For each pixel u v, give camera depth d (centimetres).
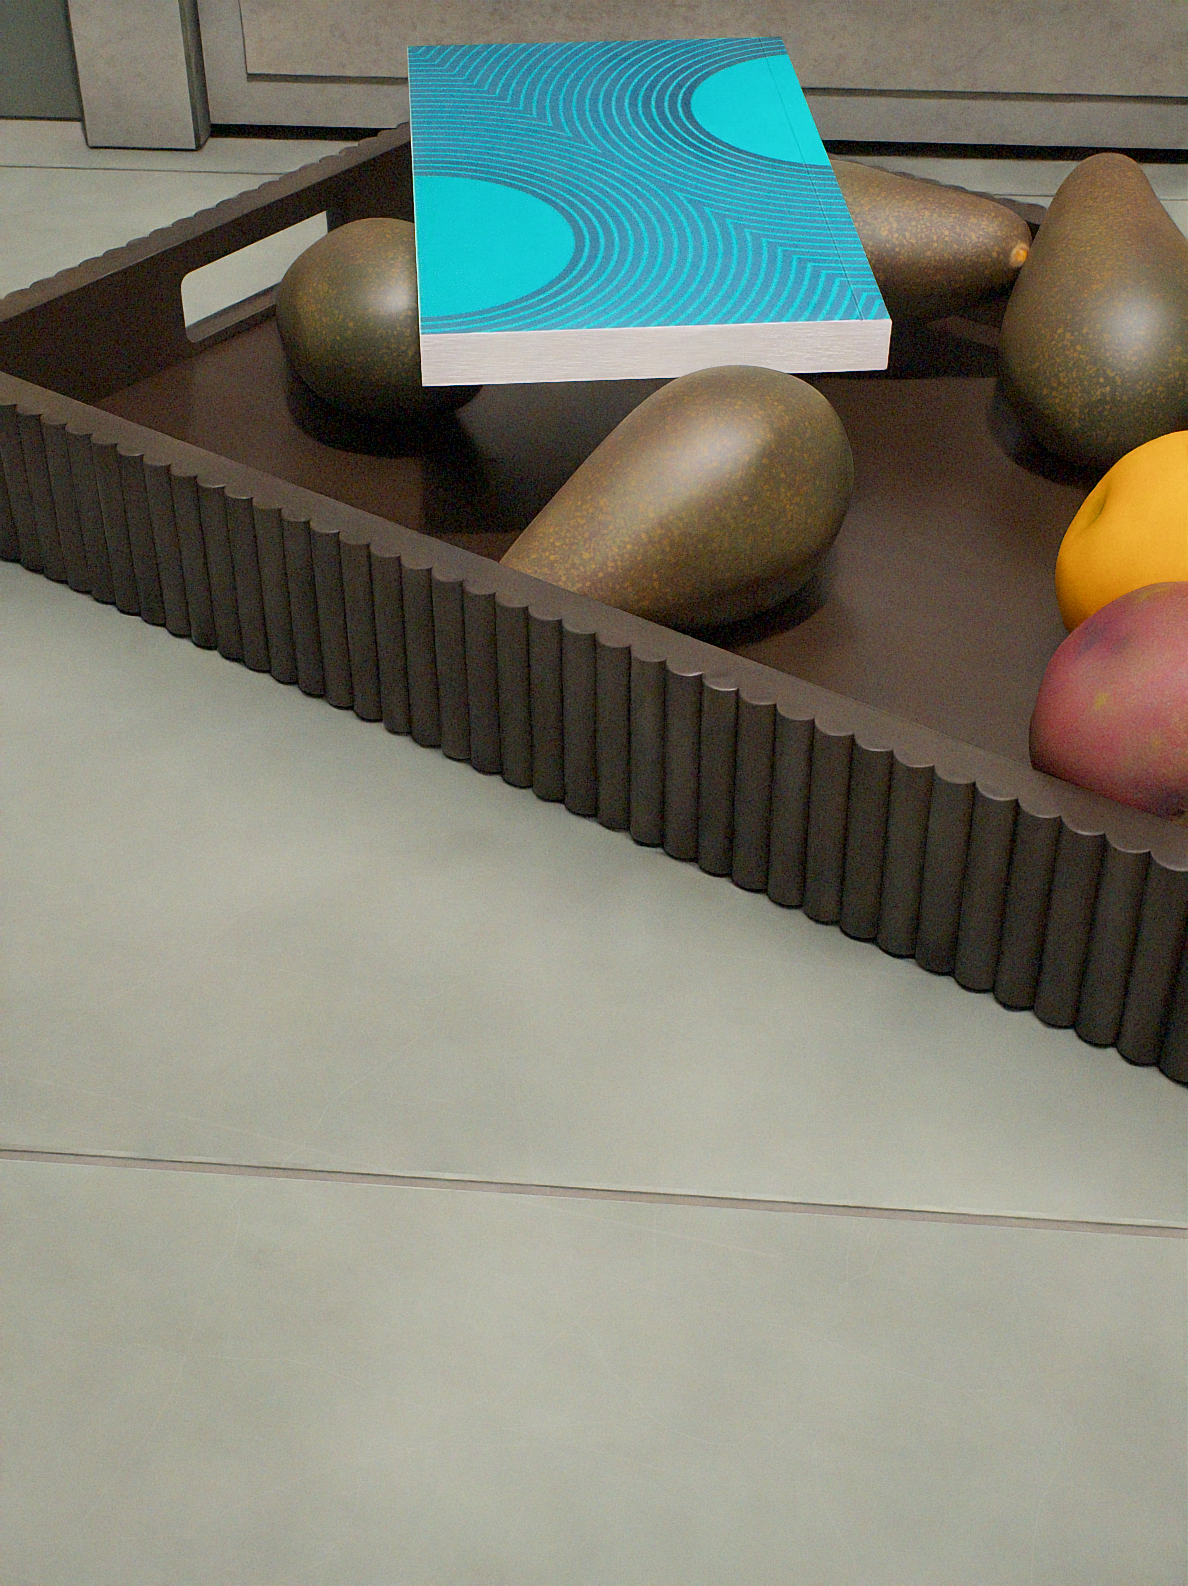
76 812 56.8
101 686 61.5
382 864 54.9
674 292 61.2
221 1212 45.7
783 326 60.0
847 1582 38.6
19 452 64.0
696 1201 46.0
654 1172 46.5
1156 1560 38.9
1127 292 64.5
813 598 61.9
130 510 61.7
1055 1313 43.4
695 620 58.7
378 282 65.7
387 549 56.4
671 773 53.4
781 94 71.9
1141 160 92.8
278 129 96.7
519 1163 46.7
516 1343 42.9
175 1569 38.9
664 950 52.2
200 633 62.6
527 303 60.7
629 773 54.8
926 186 70.2
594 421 70.7
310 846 55.6
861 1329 43.1
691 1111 47.9
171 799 57.2
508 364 60.0
